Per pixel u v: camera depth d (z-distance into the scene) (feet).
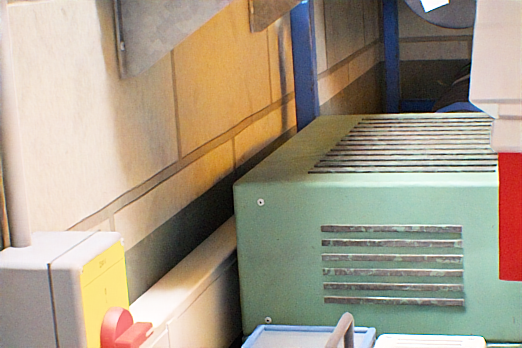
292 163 3.954
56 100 2.961
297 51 5.222
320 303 3.721
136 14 3.344
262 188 3.676
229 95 4.509
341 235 3.644
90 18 3.171
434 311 3.623
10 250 2.632
